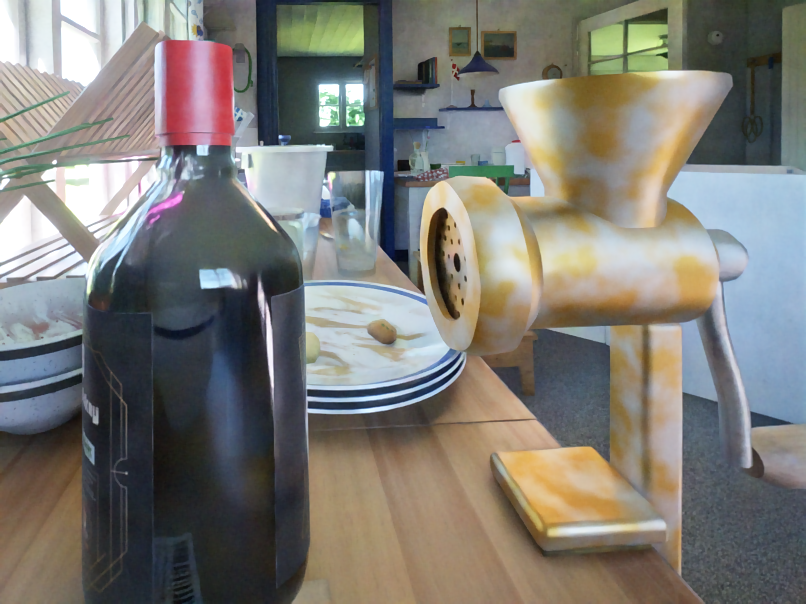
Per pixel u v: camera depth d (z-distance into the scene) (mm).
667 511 211
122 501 148
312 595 178
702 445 1464
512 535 207
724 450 226
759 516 1189
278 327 168
